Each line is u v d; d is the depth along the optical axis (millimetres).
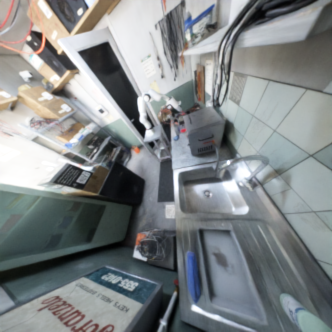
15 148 1213
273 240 395
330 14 75
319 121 223
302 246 326
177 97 1867
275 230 406
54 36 1123
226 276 387
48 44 1217
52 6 962
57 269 730
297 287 317
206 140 701
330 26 80
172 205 1457
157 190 1751
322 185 244
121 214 1460
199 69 1043
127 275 545
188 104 1977
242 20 150
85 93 1844
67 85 1737
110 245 1381
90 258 936
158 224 1372
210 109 708
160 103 1972
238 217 481
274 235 400
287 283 328
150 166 2273
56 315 317
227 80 195
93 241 1034
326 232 258
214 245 456
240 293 351
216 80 240
